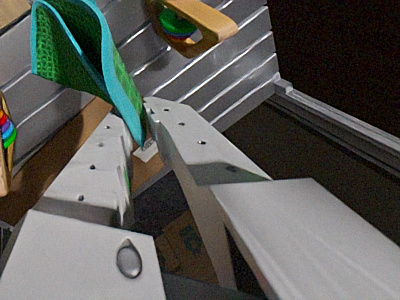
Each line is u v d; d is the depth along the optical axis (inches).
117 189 2.07
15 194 11.53
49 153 11.40
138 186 14.99
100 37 4.44
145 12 9.83
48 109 10.45
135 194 15.55
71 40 5.36
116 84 2.88
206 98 13.50
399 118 20.15
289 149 37.73
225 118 14.94
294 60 26.15
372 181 25.89
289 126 33.07
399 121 20.33
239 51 12.63
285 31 24.50
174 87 12.30
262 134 42.88
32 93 9.85
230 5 11.07
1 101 9.02
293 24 23.06
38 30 8.47
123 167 2.38
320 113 12.99
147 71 11.26
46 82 9.83
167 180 72.45
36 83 9.70
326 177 33.70
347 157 26.81
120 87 2.98
